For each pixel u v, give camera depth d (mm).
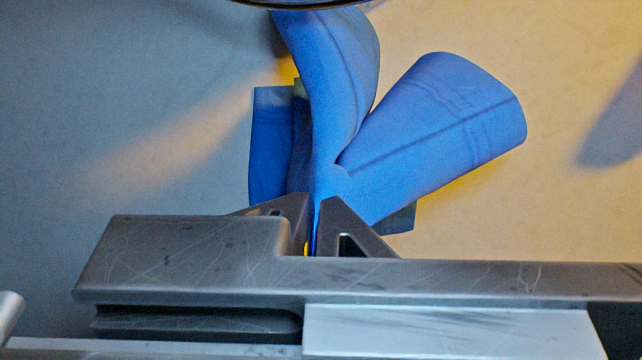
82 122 337
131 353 63
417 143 144
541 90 309
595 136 310
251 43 320
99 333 79
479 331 66
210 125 330
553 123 311
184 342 73
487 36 307
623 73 303
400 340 65
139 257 76
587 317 67
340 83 149
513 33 306
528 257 324
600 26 301
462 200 322
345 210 121
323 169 129
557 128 311
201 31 321
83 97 334
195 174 335
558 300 67
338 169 131
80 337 359
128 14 324
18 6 329
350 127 139
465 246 326
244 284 71
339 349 65
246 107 326
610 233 317
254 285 71
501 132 154
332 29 168
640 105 305
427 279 70
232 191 335
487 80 163
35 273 355
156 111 331
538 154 314
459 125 149
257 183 323
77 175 342
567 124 310
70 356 63
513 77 309
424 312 69
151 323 78
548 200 318
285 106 321
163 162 336
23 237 352
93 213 345
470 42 308
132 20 324
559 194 317
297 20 178
